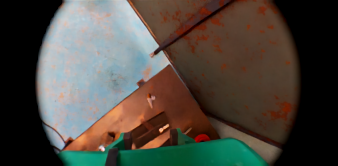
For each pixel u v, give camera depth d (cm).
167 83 35.8
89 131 28.9
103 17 100.8
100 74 103.2
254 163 8.4
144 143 33.4
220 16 38.6
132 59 112.3
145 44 115.7
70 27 91.5
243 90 53.6
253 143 66.0
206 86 80.7
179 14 54.4
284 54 29.0
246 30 34.5
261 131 61.1
